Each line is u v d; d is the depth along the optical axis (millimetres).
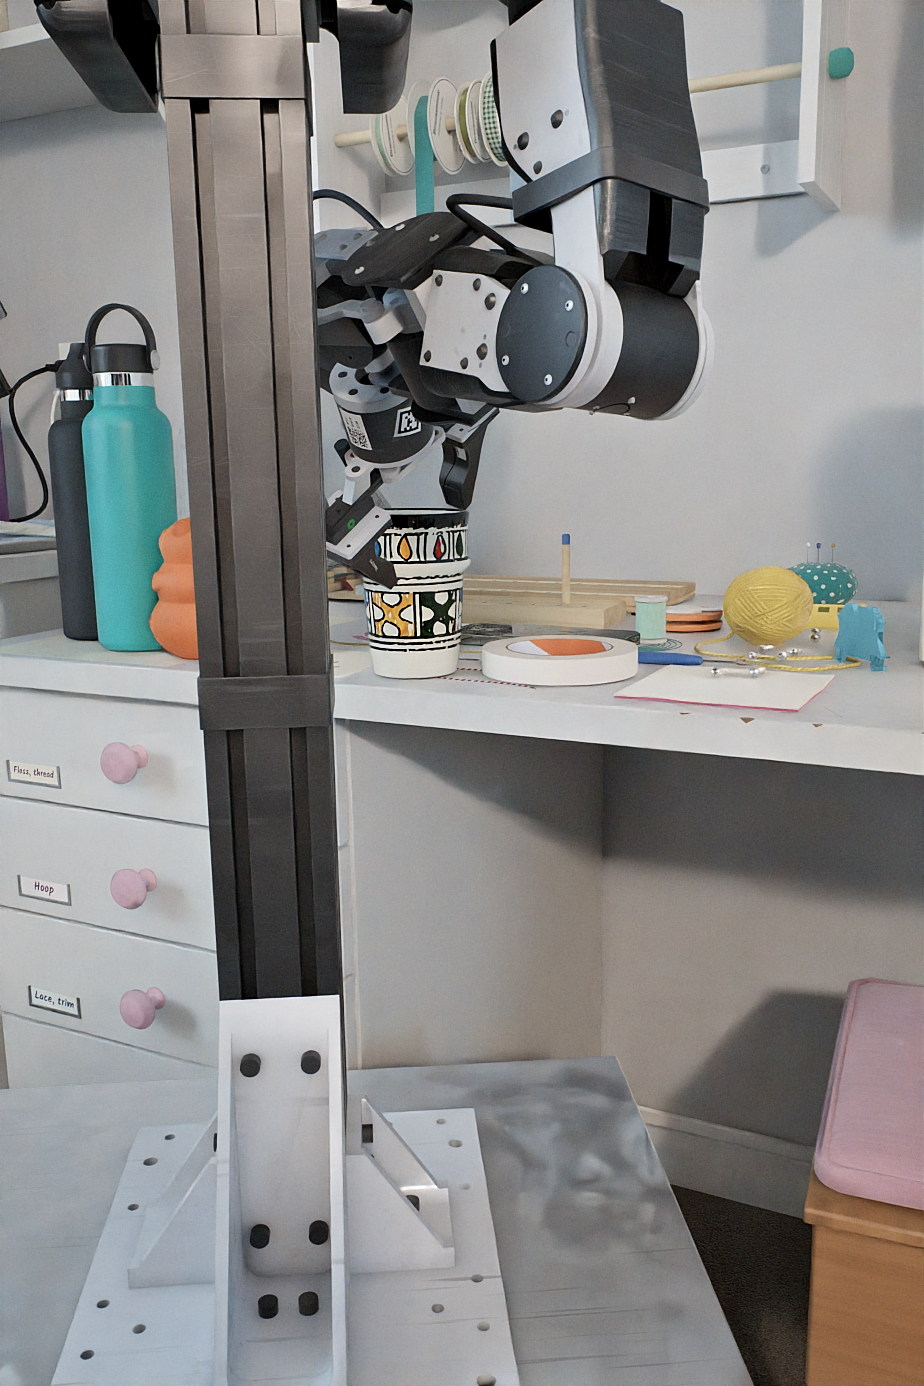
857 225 1198
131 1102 814
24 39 1348
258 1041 586
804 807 1333
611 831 1445
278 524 545
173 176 512
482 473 1434
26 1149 760
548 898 1287
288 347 539
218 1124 569
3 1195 713
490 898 1145
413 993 1012
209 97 506
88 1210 697
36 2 478
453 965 1080
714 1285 1303
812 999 1370
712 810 1382
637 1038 1482
